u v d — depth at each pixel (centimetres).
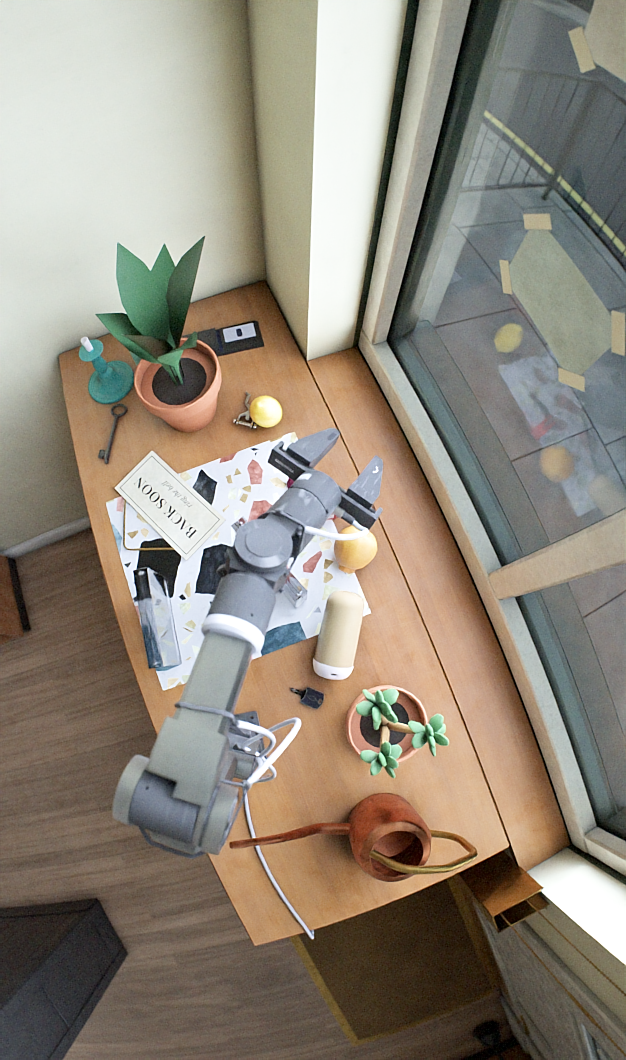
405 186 51.3
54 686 166.6
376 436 87.7
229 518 83.0
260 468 85.6
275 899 64.1
